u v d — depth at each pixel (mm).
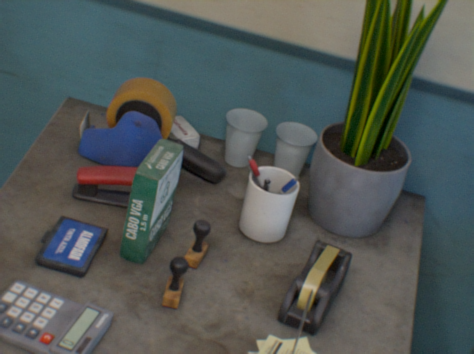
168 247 1710
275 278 1699
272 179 1786
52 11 1935
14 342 1471
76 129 1929
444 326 2103
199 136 1915
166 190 1644
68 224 1686
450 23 1808
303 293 1598
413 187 1969
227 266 1700
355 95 1739
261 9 1858
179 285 1603
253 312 1624
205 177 1863
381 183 1753
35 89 2019
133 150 1829
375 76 1706
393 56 1734
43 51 1977
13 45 1983
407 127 1913
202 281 1659
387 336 1640
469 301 2064
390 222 1884
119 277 1630
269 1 1848
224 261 1709
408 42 1624
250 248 1748
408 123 1909
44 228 1689
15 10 1948
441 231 2002
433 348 2133
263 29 1875
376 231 1842
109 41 1942
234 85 1937
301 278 1621
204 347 1544
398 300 1714
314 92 1914
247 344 1566
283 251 1759
